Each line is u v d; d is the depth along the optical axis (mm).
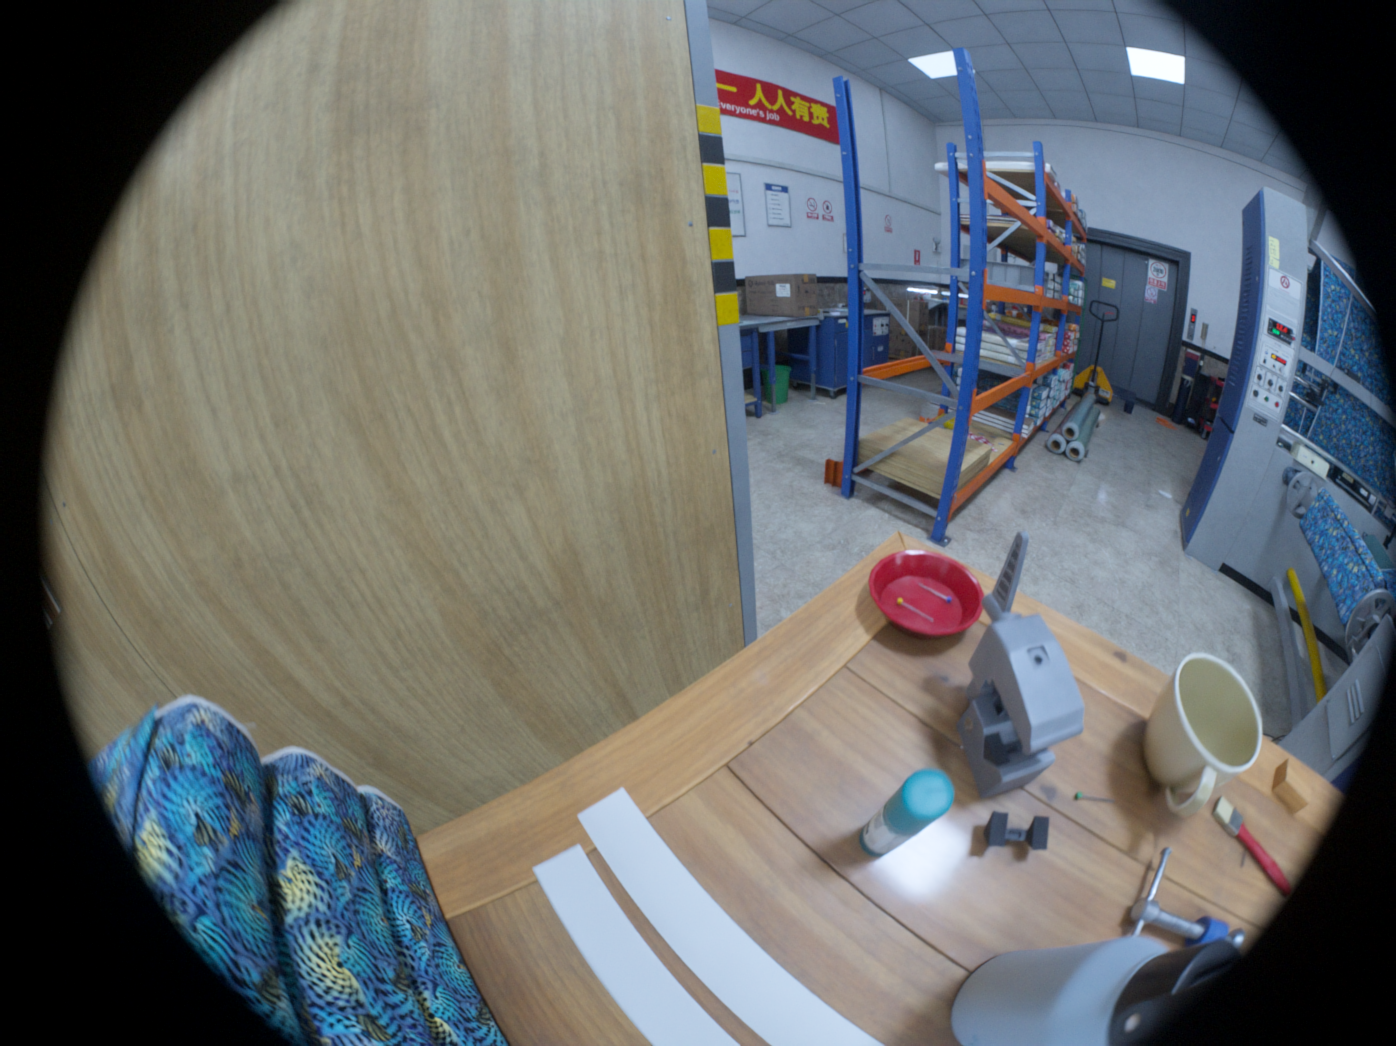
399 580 408
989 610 240
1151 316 2838
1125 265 2841
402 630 429
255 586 270
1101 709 219
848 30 1757
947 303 4935
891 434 1901
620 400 510
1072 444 2131
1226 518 971
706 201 443
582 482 525
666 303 486
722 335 558
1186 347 2456
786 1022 97
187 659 191
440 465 397
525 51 210
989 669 215
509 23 173
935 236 4634
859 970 120
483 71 202
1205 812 97
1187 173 1247
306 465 288
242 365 196
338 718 387
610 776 248
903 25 1497
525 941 137
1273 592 687
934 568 380
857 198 1242
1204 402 2463
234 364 188
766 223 3103
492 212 309
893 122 3254
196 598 203
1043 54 1155
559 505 518
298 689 334
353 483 334
